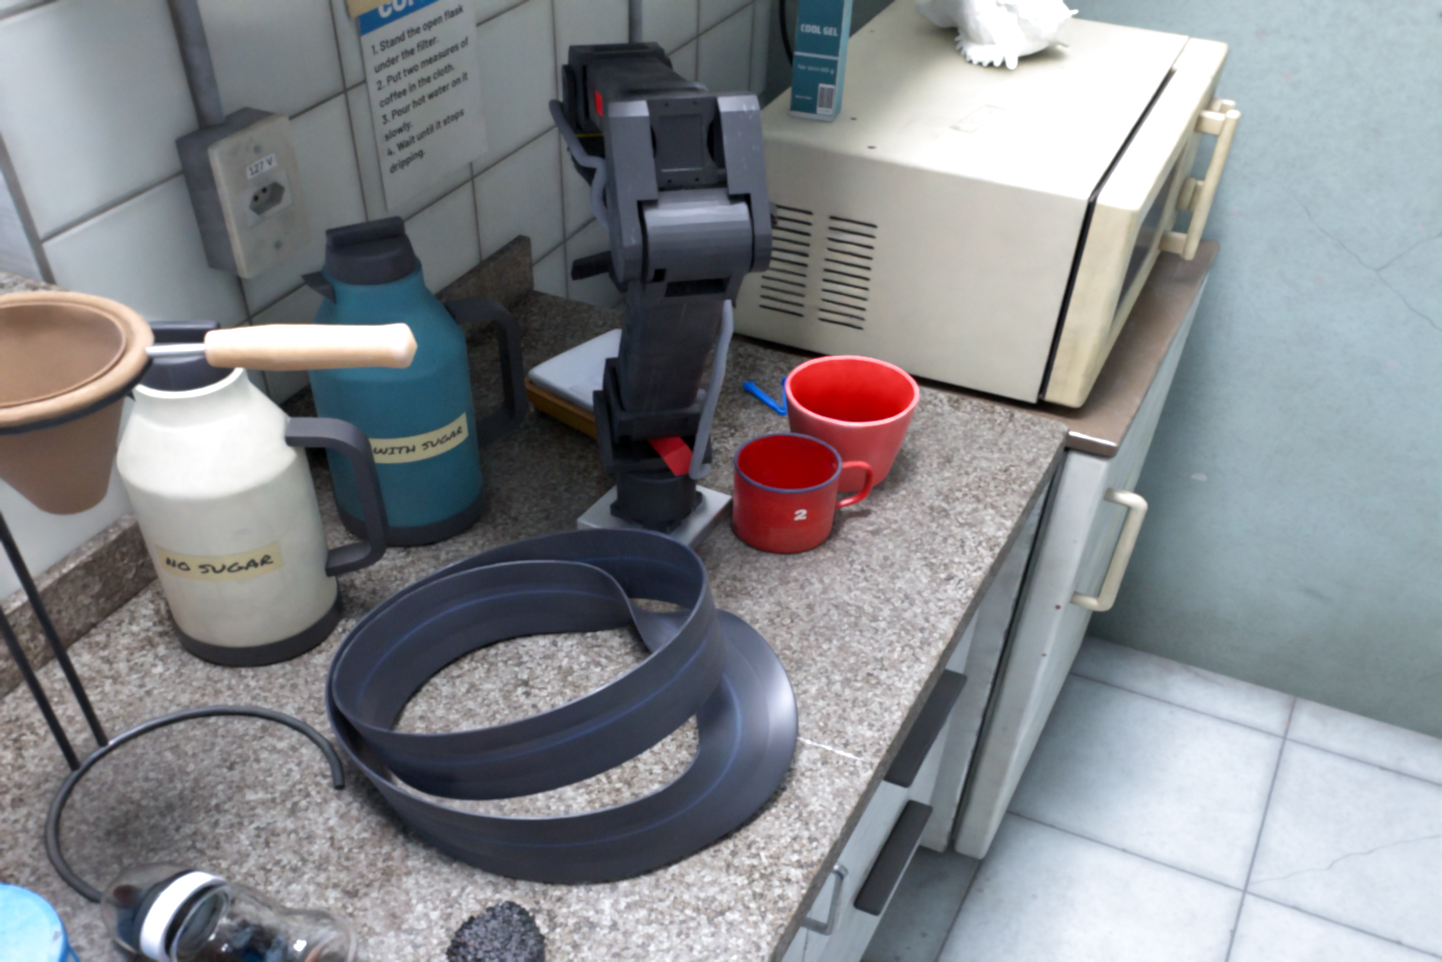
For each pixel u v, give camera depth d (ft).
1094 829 6.321
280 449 2.942
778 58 5.860
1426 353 5.556
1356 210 5.294
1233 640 6.955
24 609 3.116
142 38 2.893
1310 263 5.506
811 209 4.179
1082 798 6.462
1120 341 4.734
